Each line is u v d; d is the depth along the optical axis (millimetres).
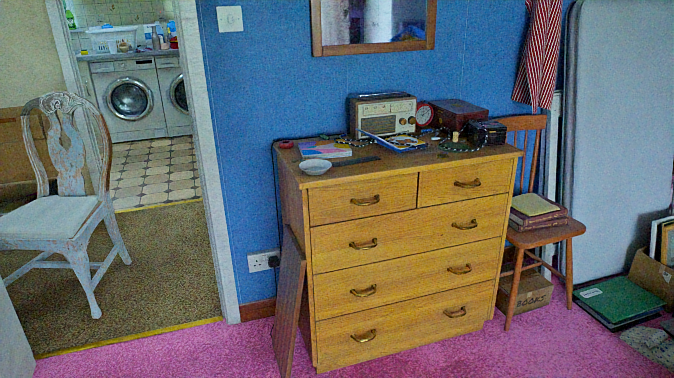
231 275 1953
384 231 1570
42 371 1813
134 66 4337
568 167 2083
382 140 1544
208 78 1617
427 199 1574
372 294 1610
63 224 1966
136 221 3007
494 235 1747
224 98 1662
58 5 2517
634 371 1750
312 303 1595
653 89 2099
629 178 2165
